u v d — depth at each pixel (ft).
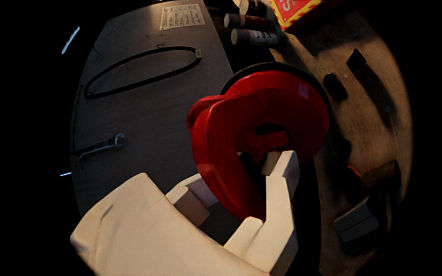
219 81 1.252
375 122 0.549
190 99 1.158
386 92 0.394
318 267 1.099
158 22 1.299
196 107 0.313
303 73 0.258
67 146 0.991
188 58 1.244
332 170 1.068
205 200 0.225
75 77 0.925
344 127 0.866
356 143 0.761
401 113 0.305
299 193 1.568
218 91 1.227
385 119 0.455
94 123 0.906
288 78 0.250
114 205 0.203
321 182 1.237
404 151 0.305
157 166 0.994
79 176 0.758
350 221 0.706
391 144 0.423
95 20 1.420
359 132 0.717
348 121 0.811
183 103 1.139
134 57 0.986
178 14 1.394
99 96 0.843
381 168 0.462
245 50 1.867
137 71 1.103
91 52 0.992
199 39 1.334
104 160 0.881
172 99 1.125
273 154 0.180
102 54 1.034
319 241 1.488
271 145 0.308
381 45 0.275
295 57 1.188
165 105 1.102
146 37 1.208
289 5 0.730
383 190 0.410
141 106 1.053
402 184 0.296
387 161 0.462
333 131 1.002
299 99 0.249
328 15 0.550
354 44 0.495
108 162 0.889
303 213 1.526
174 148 1.052
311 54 0.965
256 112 0.251
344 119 0.850
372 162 0.607
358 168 0.752
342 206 0.916
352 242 0.676
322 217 1.202
